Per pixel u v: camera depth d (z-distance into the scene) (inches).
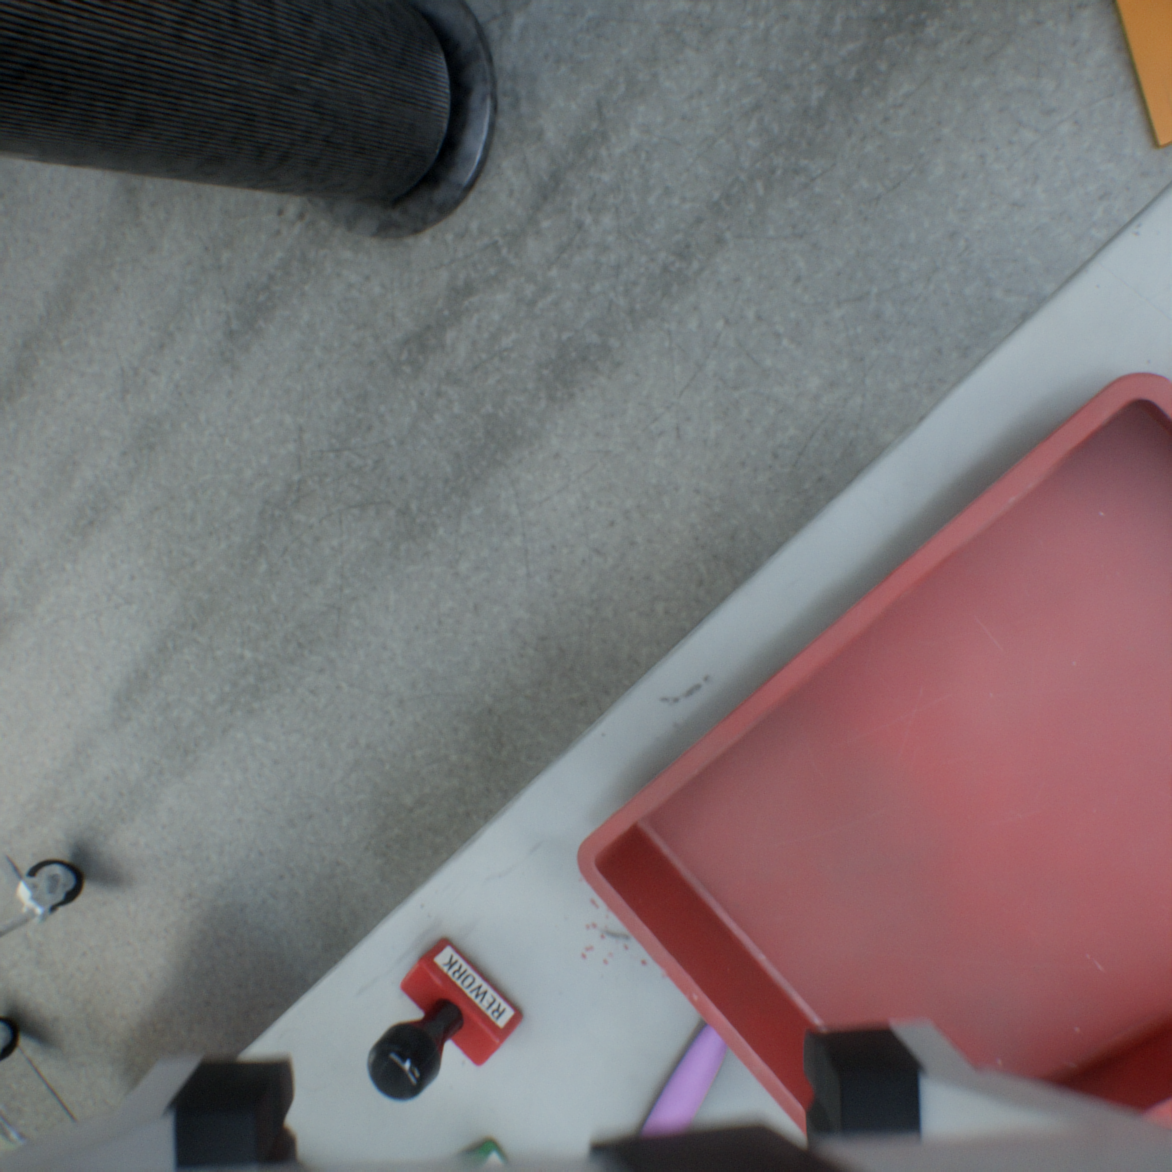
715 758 16.62
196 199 61.71
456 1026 18.65
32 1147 4.21
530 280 54.65
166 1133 4.50
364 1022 21.01
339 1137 21.97
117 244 64.69
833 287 48.89
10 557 74.23
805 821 16.26
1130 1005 14.92
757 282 50.19
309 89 43.67
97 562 71.02
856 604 13.62
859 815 15.90
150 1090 4.75
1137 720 14.10
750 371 51.20
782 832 16.45
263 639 66.77
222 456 64.97
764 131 48.63
